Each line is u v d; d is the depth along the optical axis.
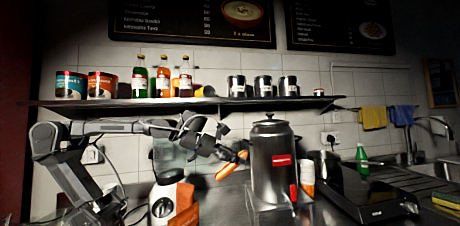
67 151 0.355
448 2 1.292
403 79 1.087
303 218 0.479
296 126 0.877
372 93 1.016
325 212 0.518
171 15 0.765
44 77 0.659
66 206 0.618
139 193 0.675
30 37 0.625
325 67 0.957
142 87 0.623
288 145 0.454
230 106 0.807
